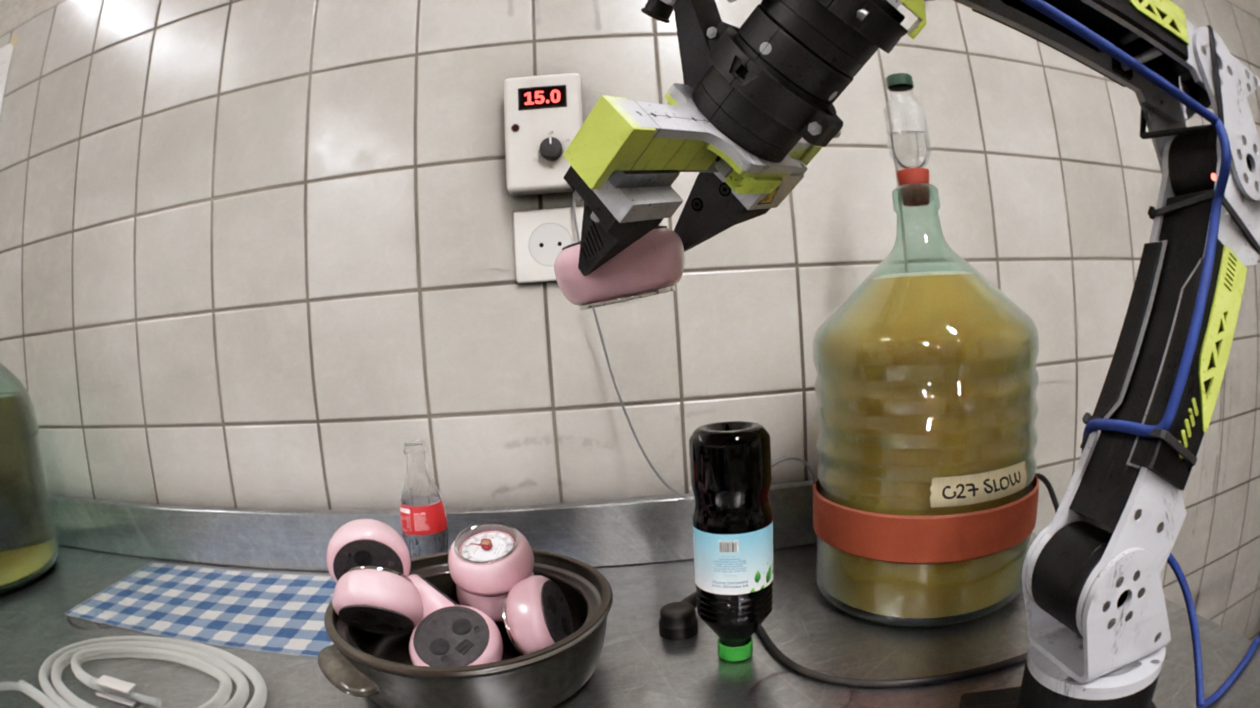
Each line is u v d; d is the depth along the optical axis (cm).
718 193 36.9
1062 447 81.1
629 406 76.9
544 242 74.6
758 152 29.2
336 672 39.8
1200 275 24.6
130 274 71.9
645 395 77.0
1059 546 28.8
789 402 78.1
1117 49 22.3
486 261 75.2
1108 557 24.9
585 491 77.0
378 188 74.0
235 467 74.1
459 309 75.3
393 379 75.1
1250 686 25.3
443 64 73.8
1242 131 23.6
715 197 37.1
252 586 65.9
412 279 74.8
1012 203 79.1
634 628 58.2
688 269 76.7
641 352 76.8
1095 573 25.0
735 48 26.8
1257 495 86.1
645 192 28.2
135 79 70.5
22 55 67.8
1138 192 80.7
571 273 35.1
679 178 76.2
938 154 78.1
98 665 40.4
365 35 73.0
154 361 72.7
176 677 42.3
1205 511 84.6
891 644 49.1
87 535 69.9
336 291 74.2
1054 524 30.3
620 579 70.8
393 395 75.2
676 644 54.4
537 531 74.0
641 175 27.4
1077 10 28.4
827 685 44.4
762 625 56.5
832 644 50.9
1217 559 85.6
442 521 66.5
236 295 73.3
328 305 74.2
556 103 71.4
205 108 71.8
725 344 77.3
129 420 72.7
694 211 38.2
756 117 27.9
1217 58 23.6
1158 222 29.5
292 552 72.3
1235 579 86.6
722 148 28.7
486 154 74.7
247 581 67.2
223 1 71.0
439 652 43.8
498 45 74.2
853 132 77.3
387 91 73.5
